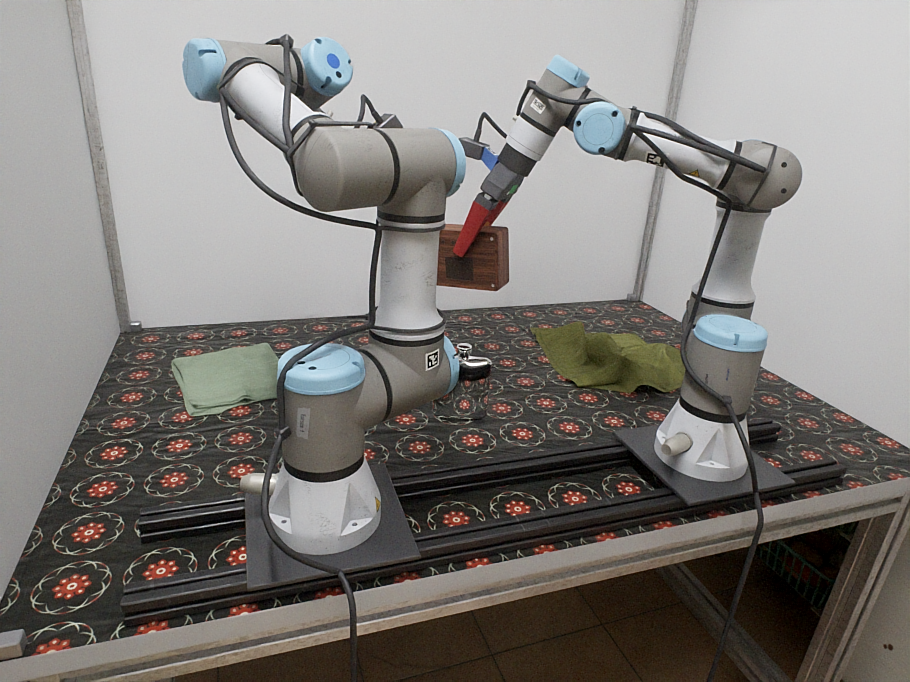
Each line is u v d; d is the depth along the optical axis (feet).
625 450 2.906
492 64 4.270
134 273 4.049
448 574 2.233
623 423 3.343
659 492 2.600
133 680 2.004
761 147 2.363
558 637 5.200
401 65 4.080
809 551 5.616
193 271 4.166
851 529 4.841
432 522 2.486
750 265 2.794
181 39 3.625
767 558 5.627
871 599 3.442
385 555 2.130
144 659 1.985
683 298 4.906
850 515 3.021
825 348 3.708
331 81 2.277
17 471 2.209
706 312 2.874
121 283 3.986
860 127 3.392
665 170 4.984
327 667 4.806
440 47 4.115
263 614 2.029
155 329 4.196
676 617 5.474
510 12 4.172
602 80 4.576
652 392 3.723
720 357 2.527
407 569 2.211
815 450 3.188
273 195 1.920
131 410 3.171
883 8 3.217
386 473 2.584
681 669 4.967
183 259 4.114
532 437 3.152
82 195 3.393
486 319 4.760
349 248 4.455
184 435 2.980
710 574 6.006
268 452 2.887
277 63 2.175
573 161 4.759
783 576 5.514
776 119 3.924
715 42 4.372
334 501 2.090
